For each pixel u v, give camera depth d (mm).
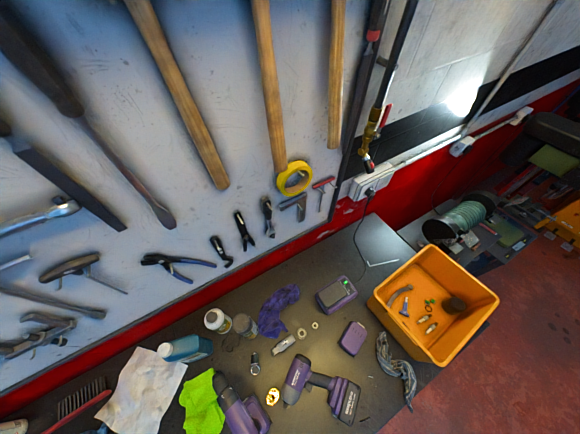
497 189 1621
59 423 716
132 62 267
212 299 956
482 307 820
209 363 833
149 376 810
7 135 240
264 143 462
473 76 750
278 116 369
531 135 1081
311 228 900
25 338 481
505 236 1408
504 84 929
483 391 1429
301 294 978
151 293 643
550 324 1651
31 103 248
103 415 718
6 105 240
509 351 1555
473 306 879
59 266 407
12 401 711
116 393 780
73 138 290
